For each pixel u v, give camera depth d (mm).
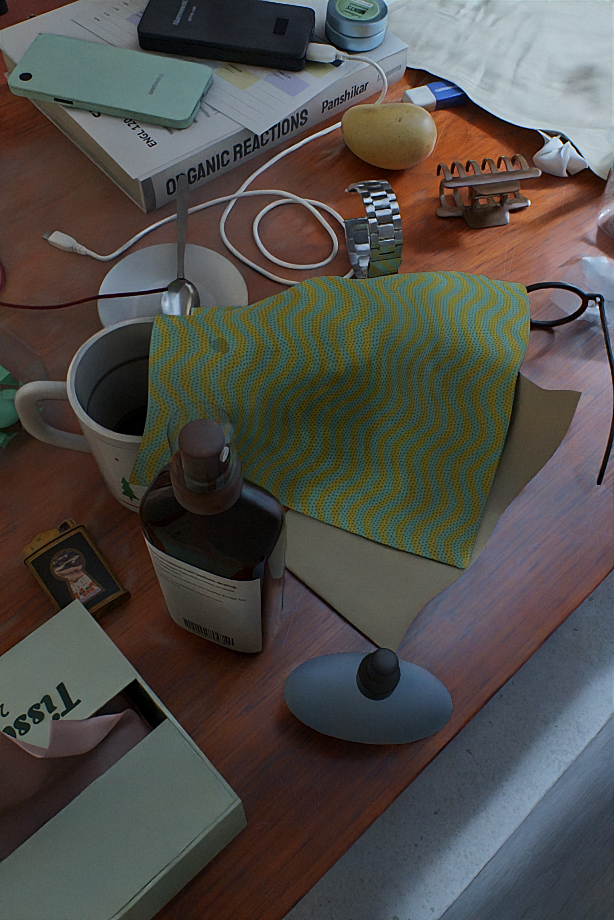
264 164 648
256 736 426
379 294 481
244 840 401
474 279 533
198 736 424
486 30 740
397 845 691
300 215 621
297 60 646
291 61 648
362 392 473
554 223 631
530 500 506
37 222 603
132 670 341
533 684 767
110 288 556
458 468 502
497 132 682
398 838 694
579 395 474
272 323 448
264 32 654
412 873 681
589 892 394
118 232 602
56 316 560
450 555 479
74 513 485
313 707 375
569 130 686
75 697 334
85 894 299
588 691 766
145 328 446
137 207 616
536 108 698
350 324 462
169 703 432
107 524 483
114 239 599
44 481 495
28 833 326
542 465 494
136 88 623
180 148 605
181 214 584
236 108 630
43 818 329
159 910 383
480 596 472
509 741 739
